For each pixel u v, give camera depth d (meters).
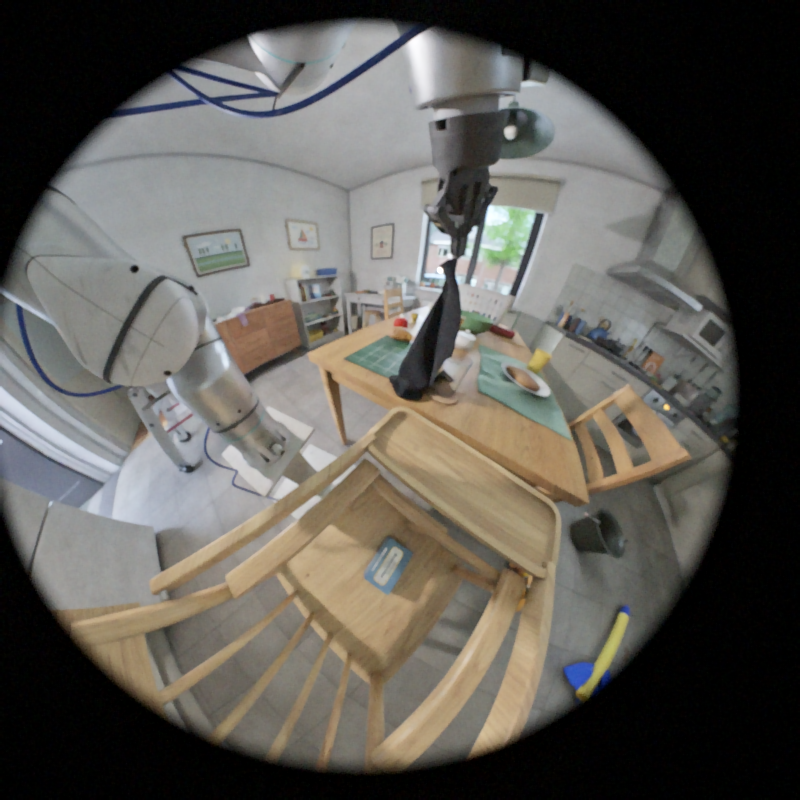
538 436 0.233
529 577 0.294
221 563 0.426
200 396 0.162
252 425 0.261
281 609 0.120
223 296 1.150
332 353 0.508
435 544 0.245
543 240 0.616
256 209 0.860
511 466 0.214
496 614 0.064
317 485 0.179
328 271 1.741
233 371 0.209
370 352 0.501
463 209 0.095
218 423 0.204
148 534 0.336
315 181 0.997
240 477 0.817
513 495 0.167
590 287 0.517
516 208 0.584
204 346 0.164
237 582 0.101
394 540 0.238
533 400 0.317
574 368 0.732
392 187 1.067
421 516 0.194
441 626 0.269
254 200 0.785
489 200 0.086
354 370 0.425
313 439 1.071
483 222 0.923
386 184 1.066
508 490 0.175
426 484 0.204
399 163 0.749
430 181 0.830
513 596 0.073
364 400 1.368
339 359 0.474
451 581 0.181
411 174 0.859
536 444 0.220
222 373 0.185
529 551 0.102
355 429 1.138
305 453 0.973
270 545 0.146
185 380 0.147
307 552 0.240
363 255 1.981
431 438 0.264
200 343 0.157
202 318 0.130
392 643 0.105
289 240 1.311
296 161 0.650
